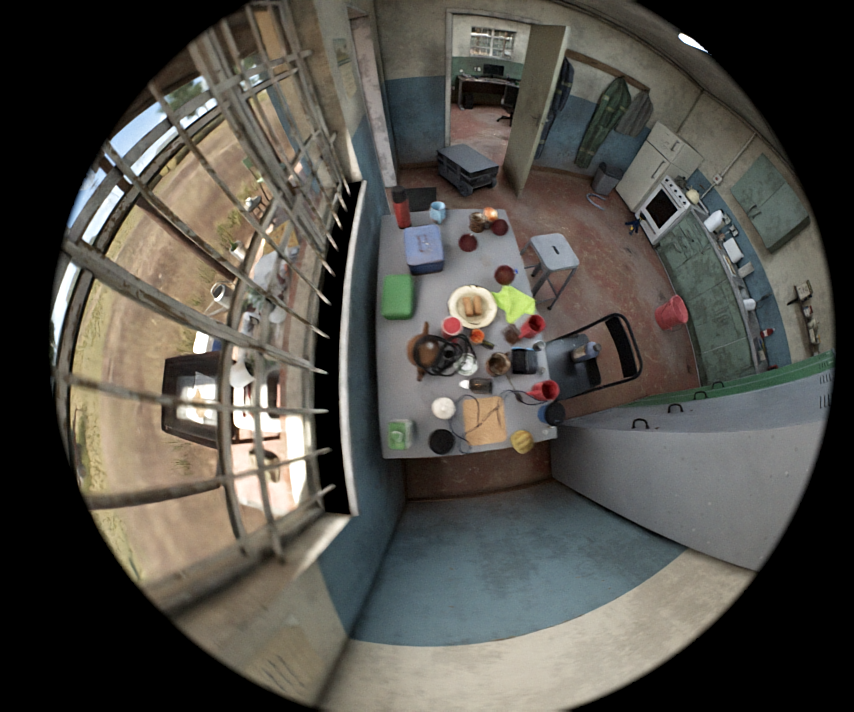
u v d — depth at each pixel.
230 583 0.127
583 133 1.767
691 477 0.362
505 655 0.170
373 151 1.148
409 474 1.473
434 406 0.835
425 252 0.995
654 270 2.029
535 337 0.984
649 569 0.277
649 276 1.996
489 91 2.977
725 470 0.239
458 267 1.086
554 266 1.215
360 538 0.557
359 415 0.816
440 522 1.036
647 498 0.536
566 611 0.273
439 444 0.744
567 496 1.075
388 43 0.822
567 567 0.477
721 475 0.247
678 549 0.274
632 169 1.936
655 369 1.675
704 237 1.264
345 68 0.469
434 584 0.516
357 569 0.455
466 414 0.889
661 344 1.750
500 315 1.014
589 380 1.215
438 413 0.825
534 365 0.922
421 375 0.837
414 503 1.329
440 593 0.464
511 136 1.937
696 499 0.309
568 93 1.220
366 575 0.489
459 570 0.595
